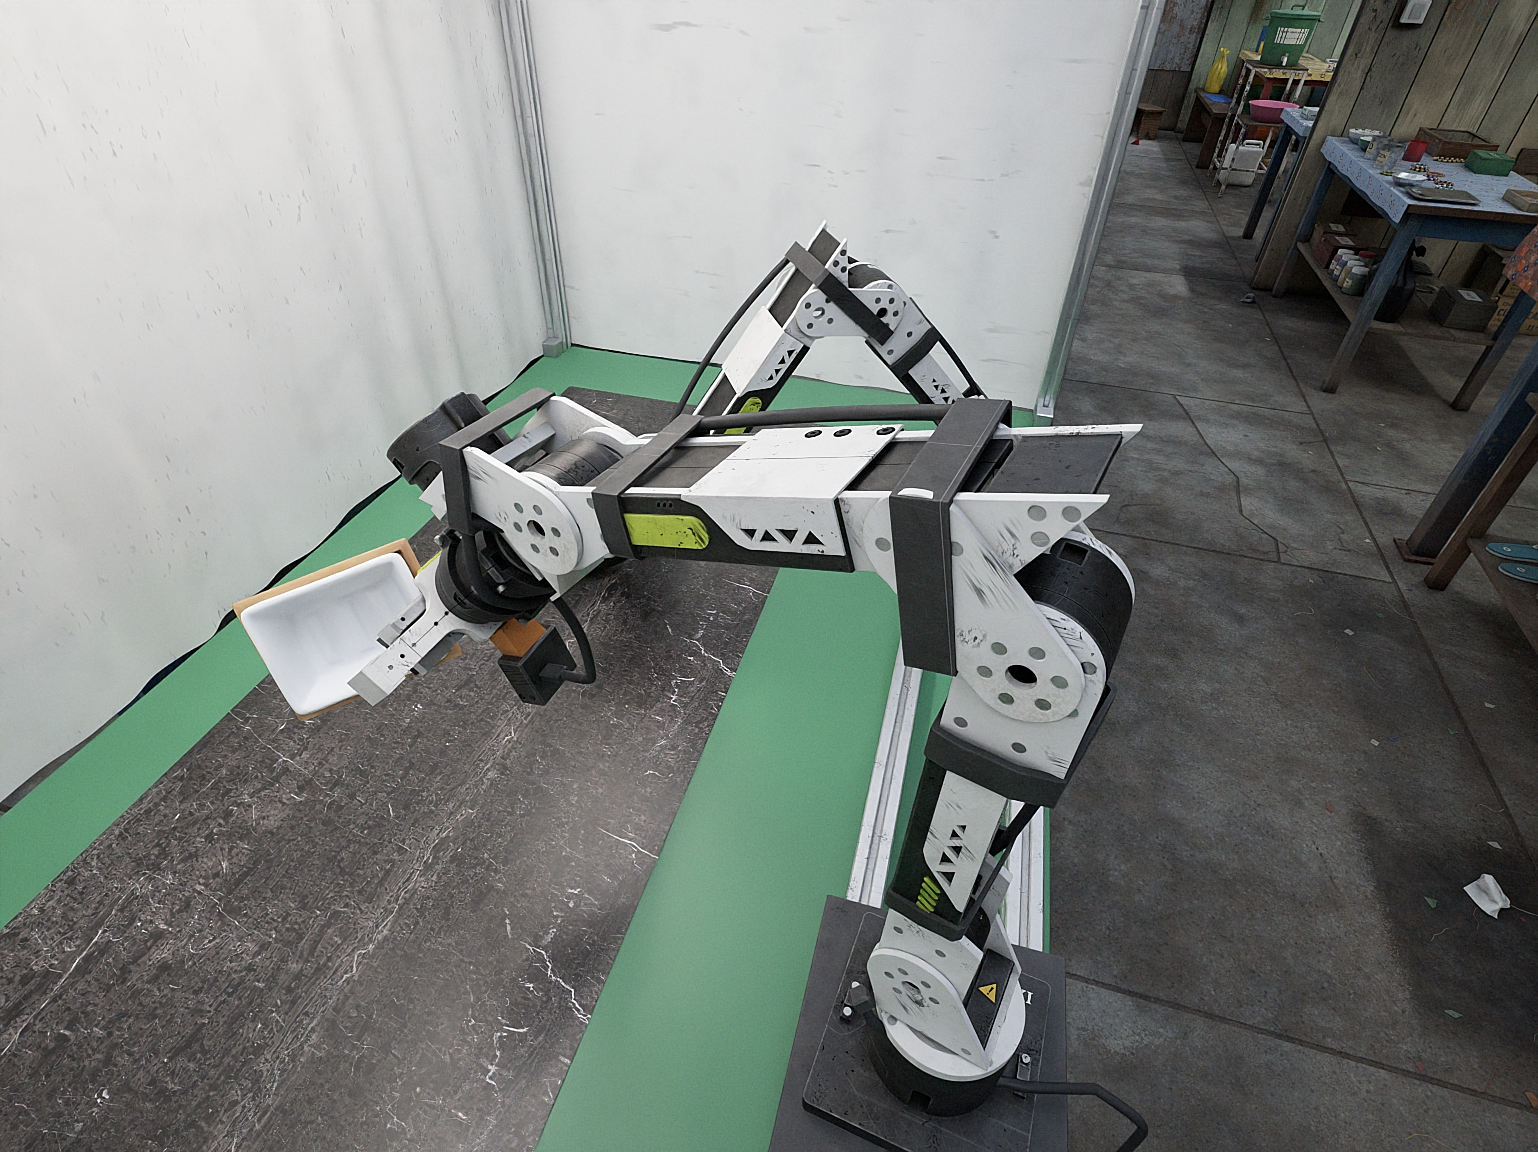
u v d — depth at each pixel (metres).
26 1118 0.555
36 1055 0.585
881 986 0.488
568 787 0.775
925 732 0.839
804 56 1.178
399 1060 0.589
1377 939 1.626
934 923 0.421
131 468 0.803
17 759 0.757
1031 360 1.357
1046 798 0.335
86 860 0.705
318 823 0.739
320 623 0.593
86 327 0.743
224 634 0.927
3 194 0.662
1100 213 1.161
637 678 0.888
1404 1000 1.534
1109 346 3.894
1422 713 2.102
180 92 0.785
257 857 0.711
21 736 0.755
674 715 0.848
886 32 1.129
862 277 0.766
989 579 0.288
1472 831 1.828
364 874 0.701
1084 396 3.473
